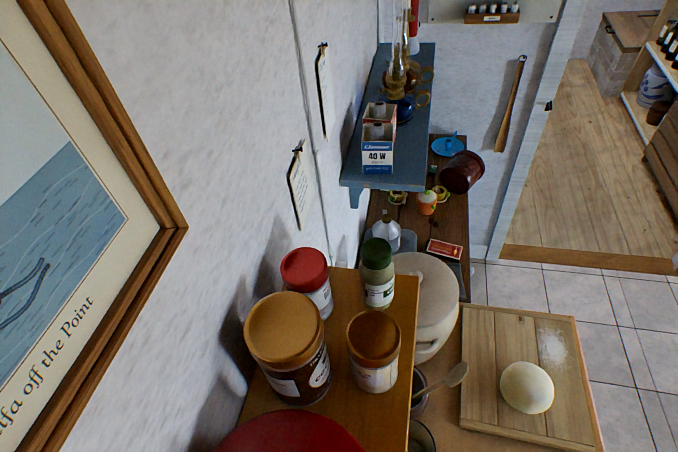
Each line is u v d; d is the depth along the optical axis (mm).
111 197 222
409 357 481
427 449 838
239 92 388
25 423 183
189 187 318
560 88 3399
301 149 556
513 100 1569
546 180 2677
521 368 904
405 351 487
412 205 1470
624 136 2904
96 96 200
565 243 2318
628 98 3074
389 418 437
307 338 374
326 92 693
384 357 388
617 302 2042
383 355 390
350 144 991
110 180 221
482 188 1943
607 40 3267
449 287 860
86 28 210
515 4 1292
